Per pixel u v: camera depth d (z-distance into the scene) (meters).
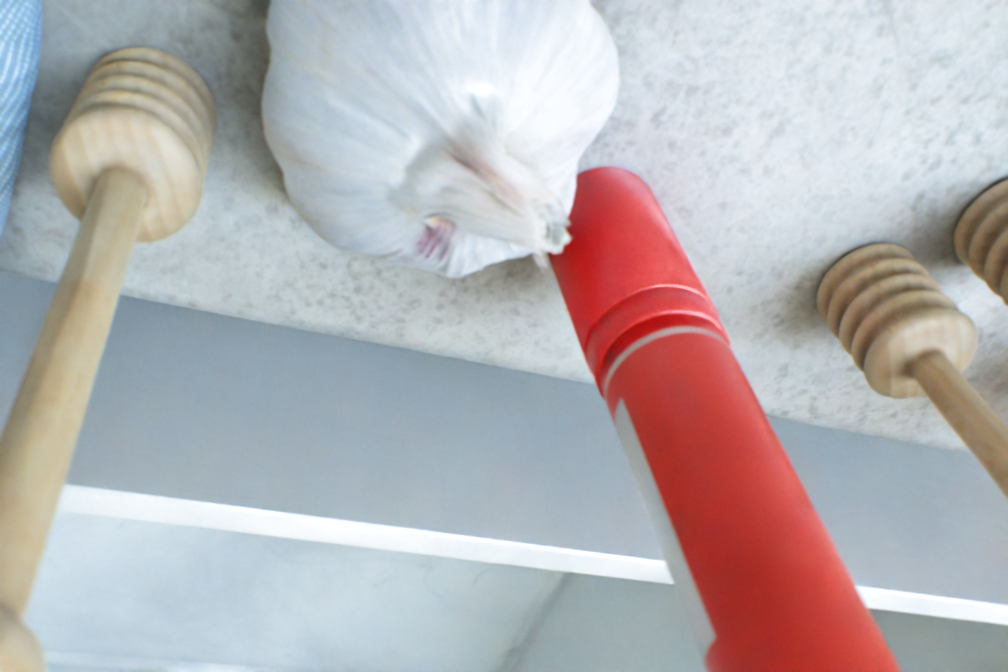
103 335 0.100
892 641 0.407
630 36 0.146
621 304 0.133
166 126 0.123
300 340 0.252
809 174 0.167
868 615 0.093
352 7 0.108
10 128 0.131
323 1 0.109
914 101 0.160
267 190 0.156
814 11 0.147
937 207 0.175
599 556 0.219
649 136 0.158
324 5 0.109
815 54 0.152
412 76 0.106
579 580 0.698
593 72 0.118
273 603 0.707
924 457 0.313
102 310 0.101
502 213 0.109
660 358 0.122
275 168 0.154
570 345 0.187
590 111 0.119
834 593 0.093
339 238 0.126
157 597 0.686
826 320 0.187
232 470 0.202
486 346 0.184
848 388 0.204
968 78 0.158
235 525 0.196
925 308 0.164
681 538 0.105
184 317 0.243
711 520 0.102
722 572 0.098
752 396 0.119
